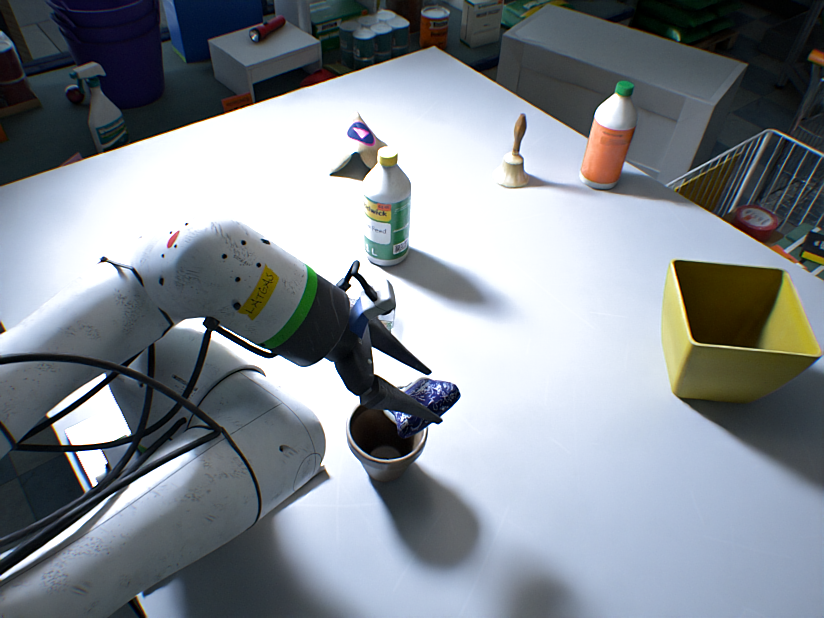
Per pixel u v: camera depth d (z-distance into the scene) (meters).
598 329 1.202
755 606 0.874
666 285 1.108
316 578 0.877
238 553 0.896
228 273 0.638
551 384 1.112
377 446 1.008
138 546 0.595
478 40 2.621
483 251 1.335
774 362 0.976
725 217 2.034
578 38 2.352
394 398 0.772
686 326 0.990
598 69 2.223
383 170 1.162
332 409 1.061
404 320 1.198
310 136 1.596
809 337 0.994
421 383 0.886
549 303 1.242
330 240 1.340
